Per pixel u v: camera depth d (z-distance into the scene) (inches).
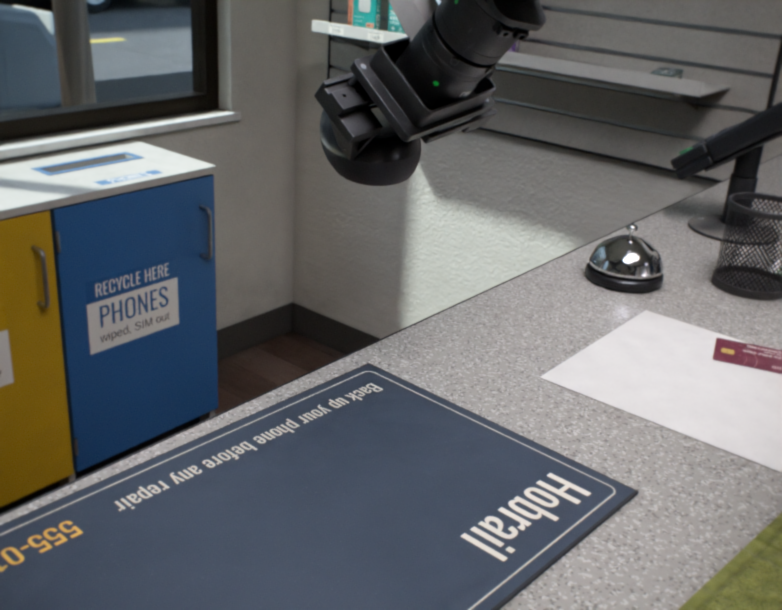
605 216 84.77
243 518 22.91
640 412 29.25
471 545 22.43
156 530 22.28
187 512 23.00
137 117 92.72
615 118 80.75
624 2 77.43
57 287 74.74
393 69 25.29
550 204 88.22
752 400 30.44
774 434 28.45
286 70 104.01
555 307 36.90
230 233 104.67
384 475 25.00
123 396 82.85
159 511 22.97
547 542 22.71
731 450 27.42
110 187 75.20
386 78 25.58
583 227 86.57
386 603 20.39
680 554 22.77
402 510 23.59
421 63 25.25
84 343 77.81
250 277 109.30
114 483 23.96
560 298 37.81
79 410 79.47
